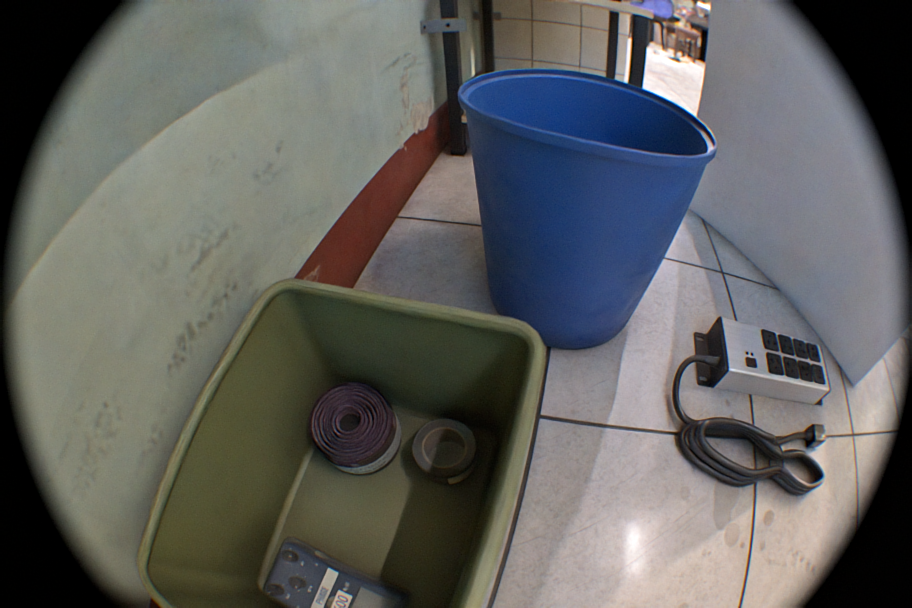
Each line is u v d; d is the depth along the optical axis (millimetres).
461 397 334
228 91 209
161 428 202
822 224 322
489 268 426
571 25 784
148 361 192
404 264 540
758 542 222
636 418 362
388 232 593
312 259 406
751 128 387
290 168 327
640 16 397
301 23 252
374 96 447
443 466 306
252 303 315
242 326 258
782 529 218
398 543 290
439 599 250
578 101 389
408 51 499
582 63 880
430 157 726
